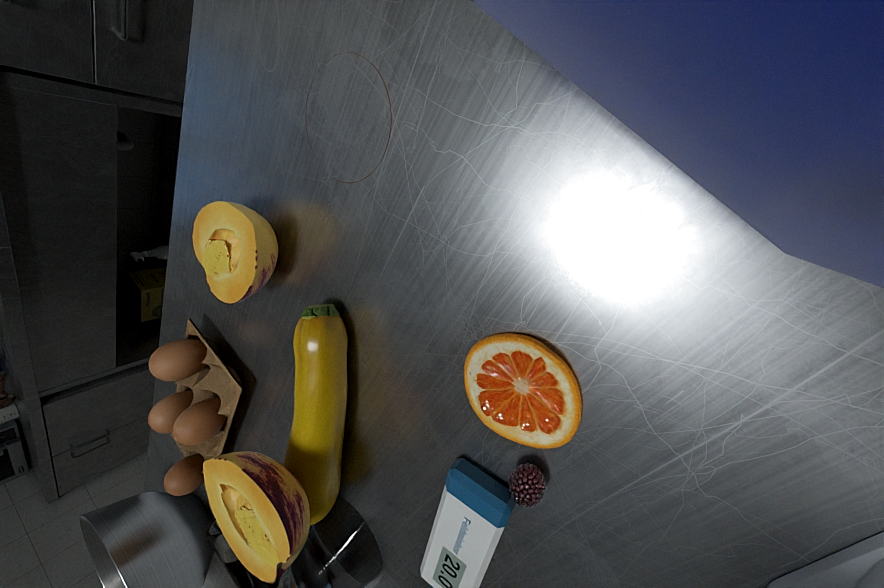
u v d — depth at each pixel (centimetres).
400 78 19.2
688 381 15.3
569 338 17.6
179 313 41.9
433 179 19.6
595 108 14.8
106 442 189.1
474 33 16.6
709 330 14.5
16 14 77.8
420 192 20.2
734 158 6.8
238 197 29.9
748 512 15.3
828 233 6.8
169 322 44.1
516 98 16.3
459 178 18.8
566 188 16.1
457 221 19.4
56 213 110.0
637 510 17.8
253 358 35.0
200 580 48.4
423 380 23.5
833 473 13.4
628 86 7.5
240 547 24.2
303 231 26.5
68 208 111.5
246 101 26.5
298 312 29.2
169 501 50.1
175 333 43.9
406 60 18.8
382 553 31.0
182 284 39.6
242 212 23.8
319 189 24.5
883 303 11.7
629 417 17.0
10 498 188.2
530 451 20.4
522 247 17.8
